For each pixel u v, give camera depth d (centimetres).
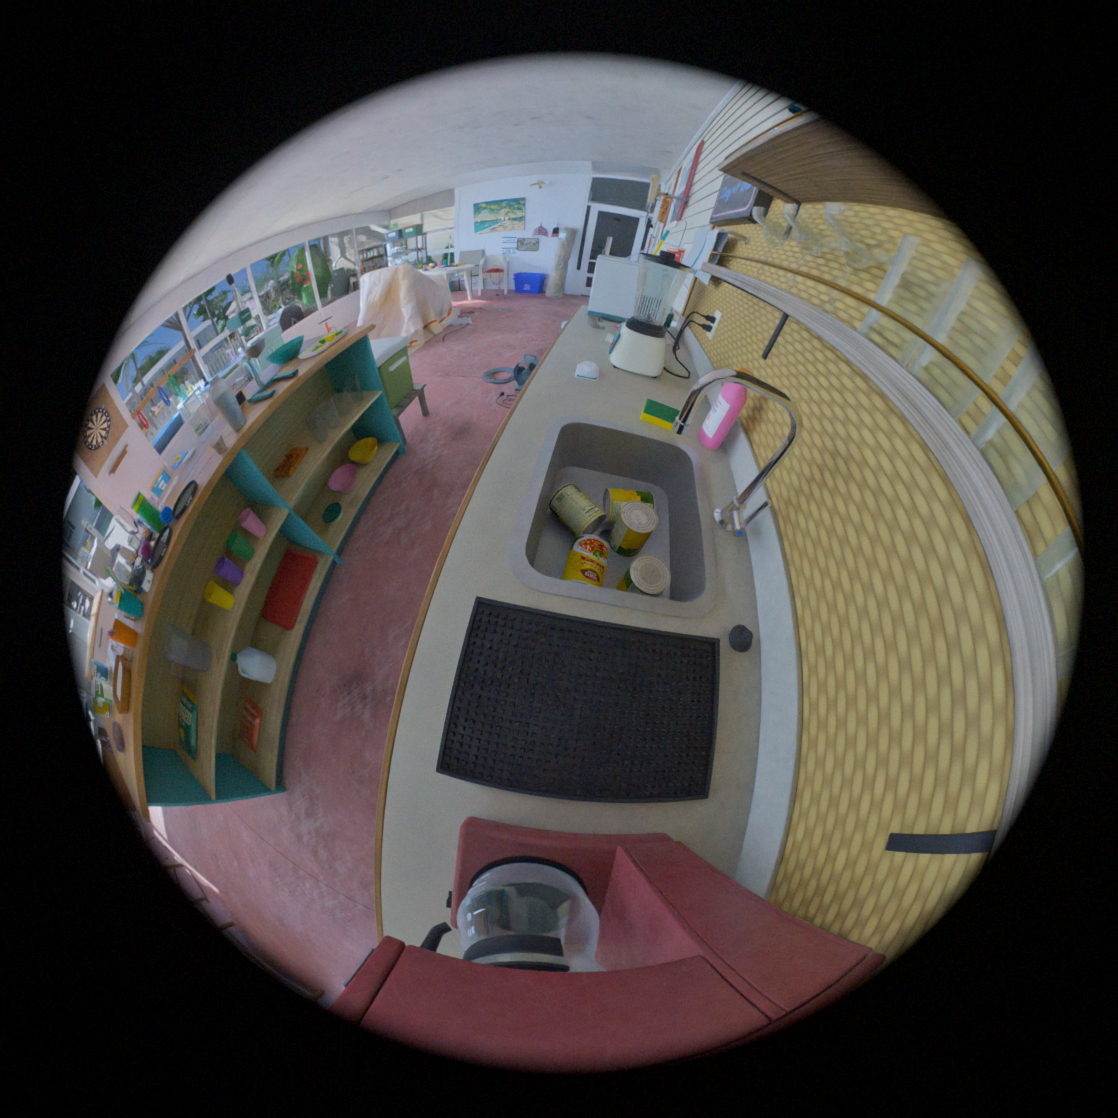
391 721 29.0
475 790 27.0
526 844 21.5
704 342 81.9
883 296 11.2
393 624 117.7
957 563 10.3
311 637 105.5
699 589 45.4
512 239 312.6
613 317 99.2
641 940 9.1
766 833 22.2
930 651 12.2
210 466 39.4
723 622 41.6
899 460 17.8
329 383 109.3
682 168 85.0
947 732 6.9
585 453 66.2
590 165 140.3
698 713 34.4
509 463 50.5
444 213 268.5
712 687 36.3
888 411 18.2
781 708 31.2
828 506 31.0
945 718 7.8
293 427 95.7
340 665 103.5
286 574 106.1
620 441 61.5
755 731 33.9
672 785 28.9
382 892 15.6
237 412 43.2
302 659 99.4
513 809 26.5
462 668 33.6
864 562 23.7
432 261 359.2
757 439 51.2
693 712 34.4
